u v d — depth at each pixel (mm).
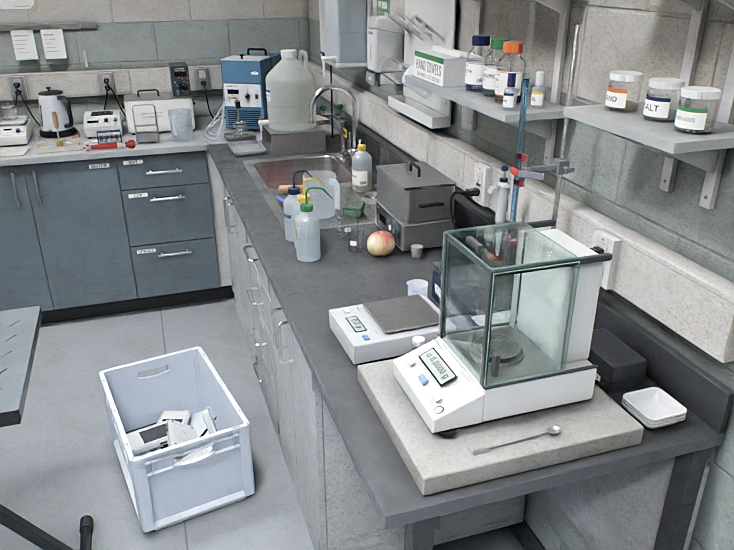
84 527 2232
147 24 3701
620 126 1184
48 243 3339
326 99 3804
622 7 1430
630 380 1418
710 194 1254
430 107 2393
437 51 2034
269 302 2270
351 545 1967
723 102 1199
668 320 1351
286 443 2330
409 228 2061
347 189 2708
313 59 3962
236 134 3445
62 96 3426
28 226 3278
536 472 1201
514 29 1844
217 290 3794
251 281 2670
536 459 1196
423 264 2026
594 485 1703
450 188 2050
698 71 1259
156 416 2745
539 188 1762
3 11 3471
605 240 1475
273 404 2525
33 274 3376
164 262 3562
